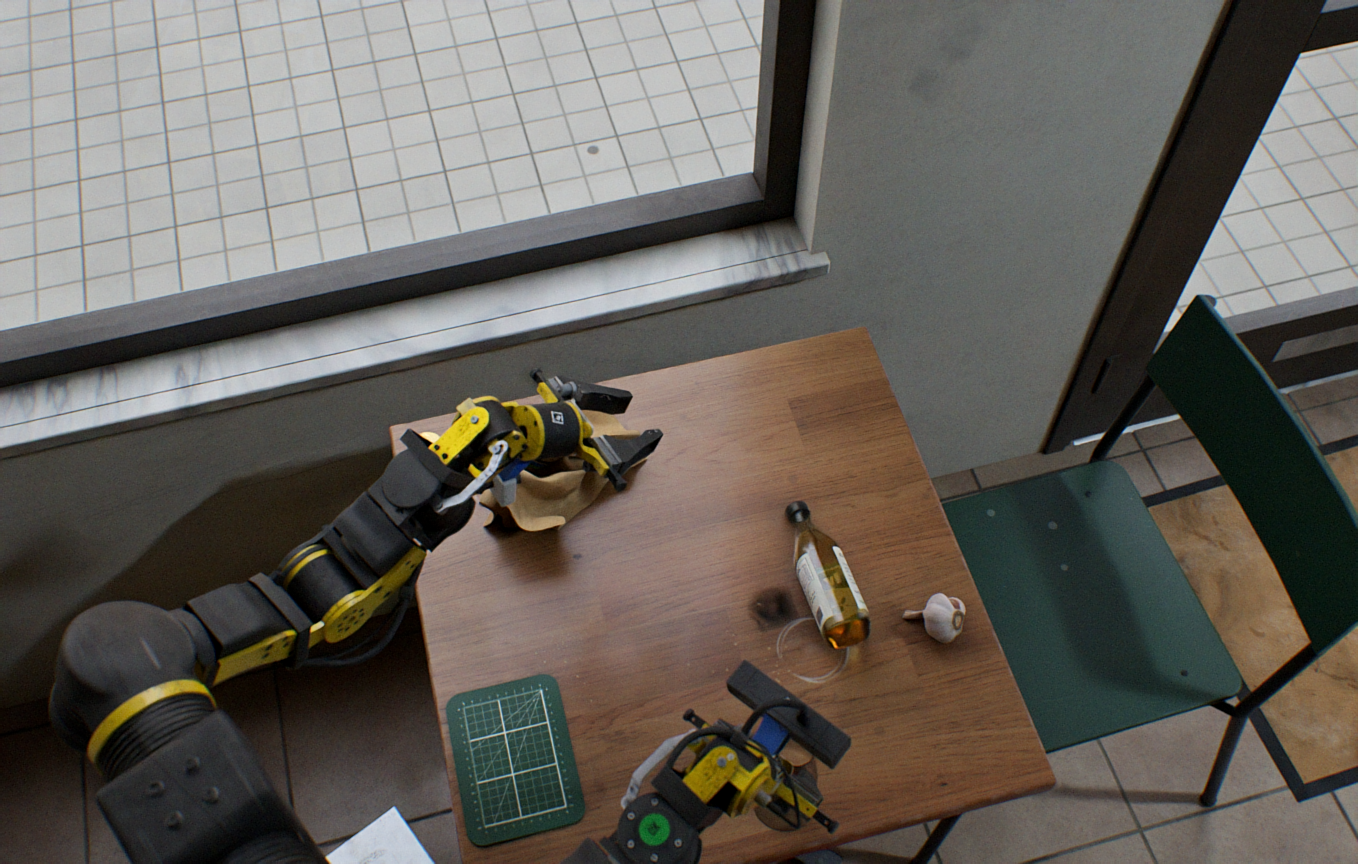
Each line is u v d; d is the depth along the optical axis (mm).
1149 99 1839
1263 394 1741
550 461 1684
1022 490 2049
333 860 1742
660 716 1552
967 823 2230
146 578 2147
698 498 1709
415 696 2365
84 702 1081
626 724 1548
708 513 1697
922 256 1996
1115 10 1681
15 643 2201
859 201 1852
